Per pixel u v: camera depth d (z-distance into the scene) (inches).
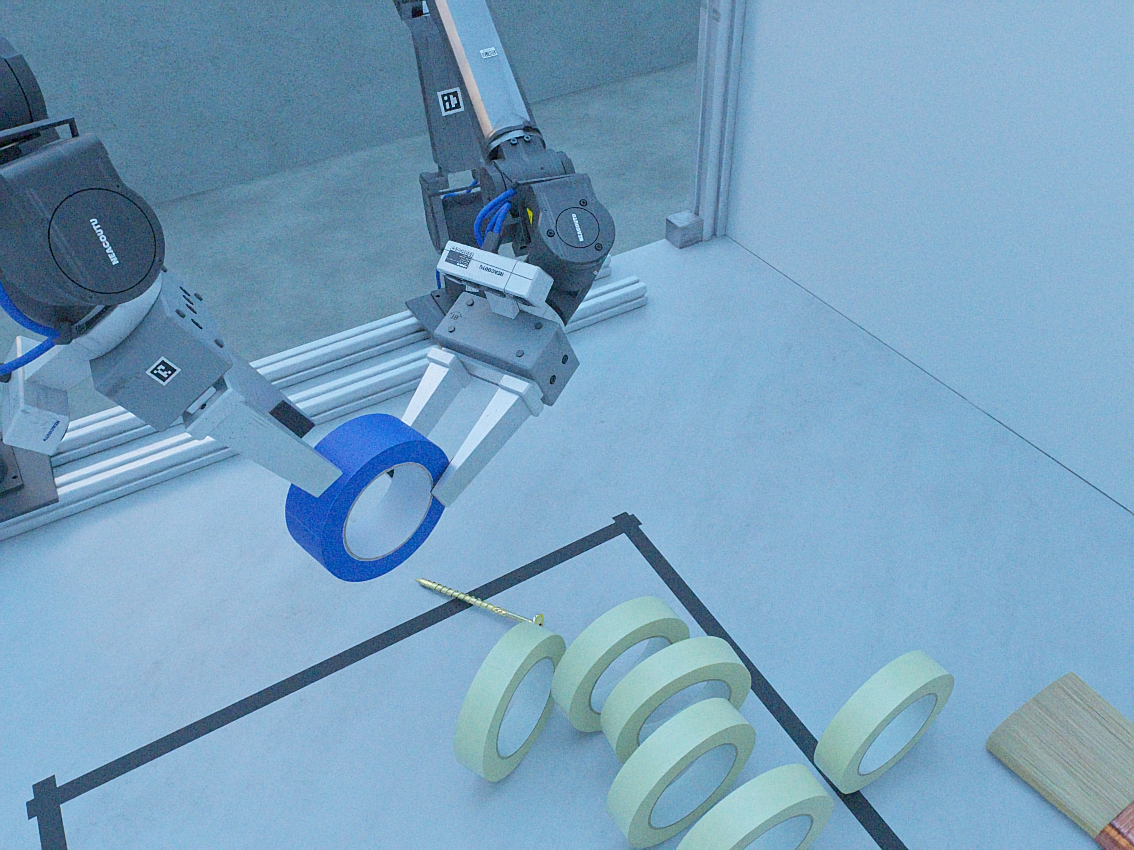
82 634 31.77
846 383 40.87
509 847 25.73
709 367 42.07
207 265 104.11
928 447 37.56
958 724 28.14
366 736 28.47
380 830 26.21
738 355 42.69
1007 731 26.97
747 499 35.66
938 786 26.67
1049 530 33.96
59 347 19.69
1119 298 31.84
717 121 46.19
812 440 38.10
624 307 45.38
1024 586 32.05
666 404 40.17
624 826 23.58
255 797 27.08
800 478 36.44
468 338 27.97
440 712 29.03
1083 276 32.75
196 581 33.41
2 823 26.73
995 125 33.70
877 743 26.92
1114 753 26.29
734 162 48.13
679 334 44.11
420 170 120.91
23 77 17.23
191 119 112.80
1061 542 33.51
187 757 28.13
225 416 20.20
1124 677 29.19
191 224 111.63
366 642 31.13
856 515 34.84
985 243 35.96
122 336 19.22
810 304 45.69
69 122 16.57
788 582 32.51
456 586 32.85
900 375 41.18
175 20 105.84
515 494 36.27
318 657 30.74
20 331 95.18
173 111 111.18
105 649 31.26
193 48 108.48
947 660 29.88
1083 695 27.69
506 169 28.98
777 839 24.54
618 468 37.20
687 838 22.20
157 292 19.66
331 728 28.72
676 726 23.45
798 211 45.05
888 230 40.24
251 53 112.24
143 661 30.85
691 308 45.76
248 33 110.79
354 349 42.65
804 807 22.48
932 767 27.12
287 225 110.66
